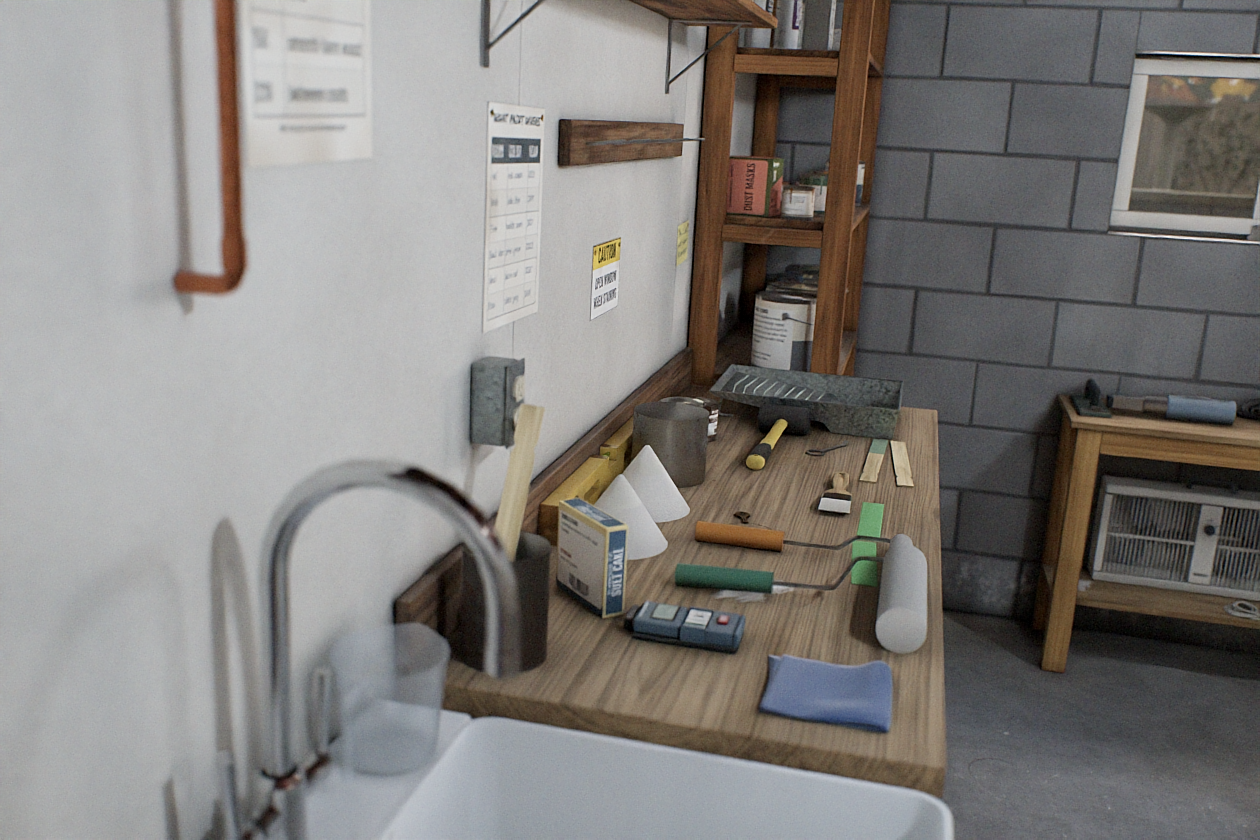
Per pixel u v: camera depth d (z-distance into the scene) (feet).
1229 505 10.832
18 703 2.398
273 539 2.908
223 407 3.007
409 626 4.185
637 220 7.180
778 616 4.923
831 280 8.811
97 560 2.590
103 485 2.582
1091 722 10.019
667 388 8.293
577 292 6.068
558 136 5.471
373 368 3.833
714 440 7.588
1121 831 8.455
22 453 2.332
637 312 7.453
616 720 4.065
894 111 11.175
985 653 11.249
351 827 3.338
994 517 11.858
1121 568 11.378
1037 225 11.102
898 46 11.034
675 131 7.657
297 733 3.596
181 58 2.684
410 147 3.922
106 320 2.532
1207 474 11.256
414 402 4.186
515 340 5.191
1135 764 9.378
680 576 5.145
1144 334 11.100
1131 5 10.477
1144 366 11.168
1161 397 10.605
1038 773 9.170
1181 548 11.478
